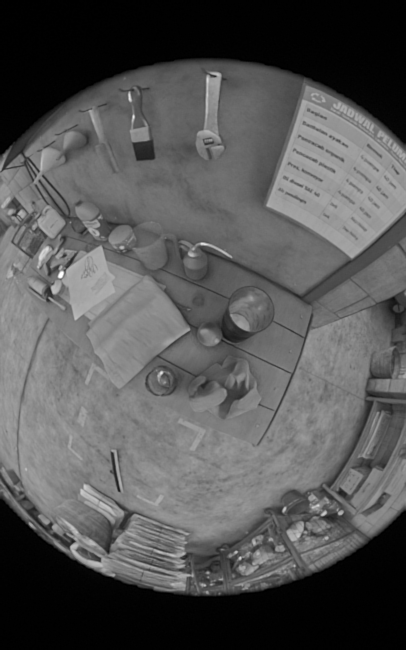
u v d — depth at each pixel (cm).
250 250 47.8
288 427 117.2
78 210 39.9
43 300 51.6
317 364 129.3
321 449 110.2
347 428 113.8
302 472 104.8
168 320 51.8
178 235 56.2
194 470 107.7
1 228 180.7
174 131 16.9
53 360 123.4
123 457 107.3
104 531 42.9
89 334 49.9
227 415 43.3
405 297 91.9
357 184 11.0
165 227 54.2
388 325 140.5
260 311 41.3
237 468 108.6
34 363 120.7
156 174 30.9
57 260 57.9
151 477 103.9
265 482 104.0
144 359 48.6
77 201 37.0
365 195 11.6
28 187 34.5
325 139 7.5
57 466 92.3
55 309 53.1
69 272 56.0
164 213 46.7
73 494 82.4
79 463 99.5
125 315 51.1
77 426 110.5
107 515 67.5
